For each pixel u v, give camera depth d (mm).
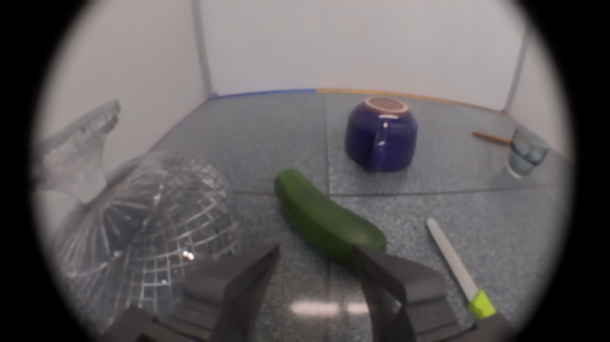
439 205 216
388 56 528
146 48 312
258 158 319
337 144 340
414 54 507
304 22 490
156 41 338
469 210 201
